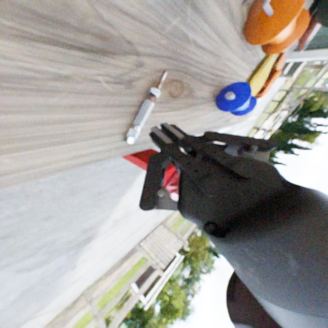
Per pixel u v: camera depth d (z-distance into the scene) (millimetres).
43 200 924
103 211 1580
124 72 115
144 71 127
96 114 120
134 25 99
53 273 1629
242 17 180
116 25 92
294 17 163
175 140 118
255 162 85
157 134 115
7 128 85
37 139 100
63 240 1367
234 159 82
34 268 1308
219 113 343
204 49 166
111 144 153
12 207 803
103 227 1837
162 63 136
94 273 2871
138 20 99
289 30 210
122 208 1900
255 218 53
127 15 93
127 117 146
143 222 3198
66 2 72
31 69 77
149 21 105
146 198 78
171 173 345
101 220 1678
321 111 28295
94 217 1520
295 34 230
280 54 399
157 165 92
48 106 92
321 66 3223
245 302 71
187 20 127
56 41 77
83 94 103
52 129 102
